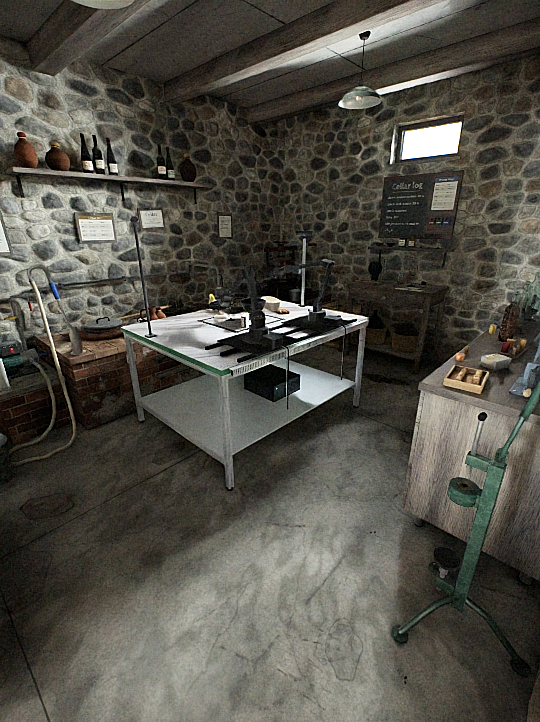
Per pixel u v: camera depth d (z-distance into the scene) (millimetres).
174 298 4115
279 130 4630
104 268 3466
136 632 1431
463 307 3811
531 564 1521
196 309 4038
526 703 1213
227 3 2184
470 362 1829
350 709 1201
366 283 3998
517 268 3388
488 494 1188
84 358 2657
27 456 2518
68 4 2109
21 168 2616
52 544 1826
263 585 1613
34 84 2742
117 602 1545
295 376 2884
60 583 1628
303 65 3057
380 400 3273
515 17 2356
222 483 2245
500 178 3285
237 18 2346
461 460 1603
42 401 2723
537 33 2373
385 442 2650
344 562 1719
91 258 3344
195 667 1317
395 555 1754
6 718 1185
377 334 4185
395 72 3006
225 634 1422
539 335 2145
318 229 4755
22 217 2894
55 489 2204
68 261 3216
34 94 2758
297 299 4399
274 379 2831
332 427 2848
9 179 2778
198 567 1699
